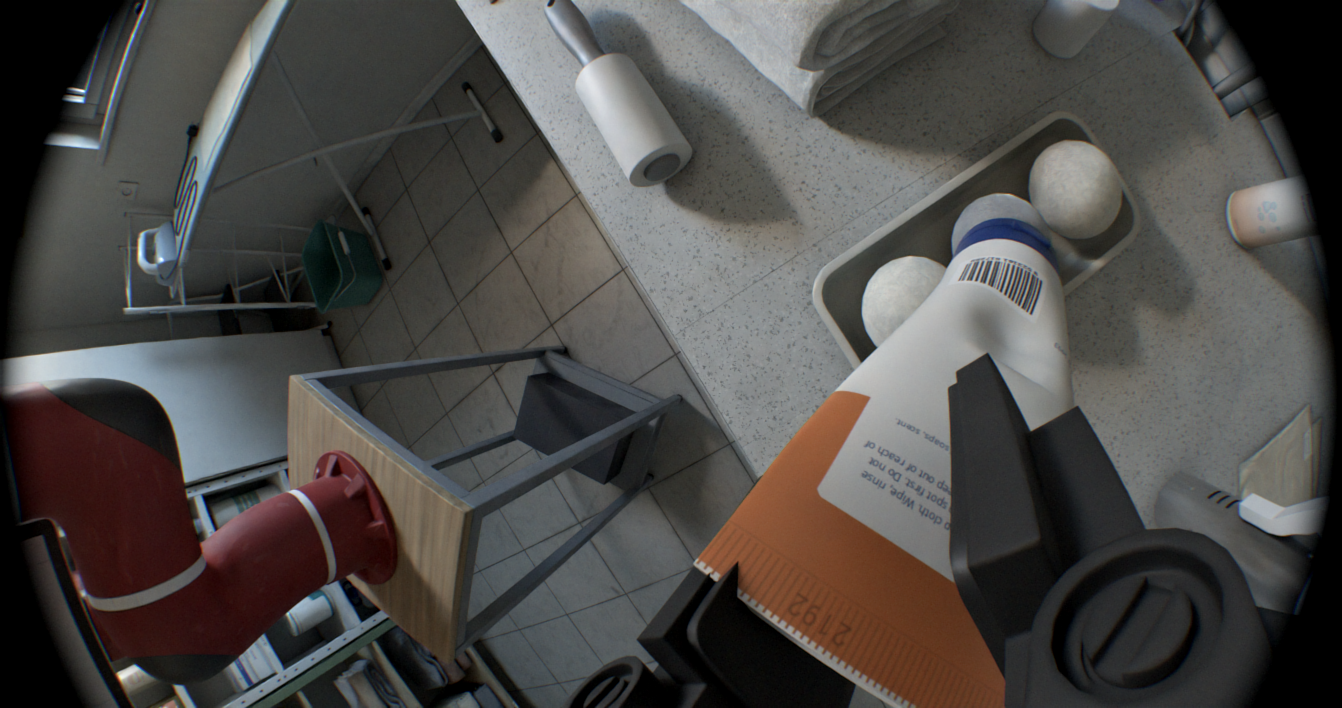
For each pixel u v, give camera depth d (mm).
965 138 254
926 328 74
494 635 1707
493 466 1554
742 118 304
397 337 1641
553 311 1391
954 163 260
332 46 976
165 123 709
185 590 221
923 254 276
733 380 334
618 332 1331
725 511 1301
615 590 1463
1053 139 226
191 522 258
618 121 282
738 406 335
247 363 1307
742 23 252
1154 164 198
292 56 899
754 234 314
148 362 910
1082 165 178
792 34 199
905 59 257
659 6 307
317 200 1544
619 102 279
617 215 345
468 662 1567
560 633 1578
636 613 1451
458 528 467
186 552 235
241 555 334
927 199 247
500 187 1399
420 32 1157
